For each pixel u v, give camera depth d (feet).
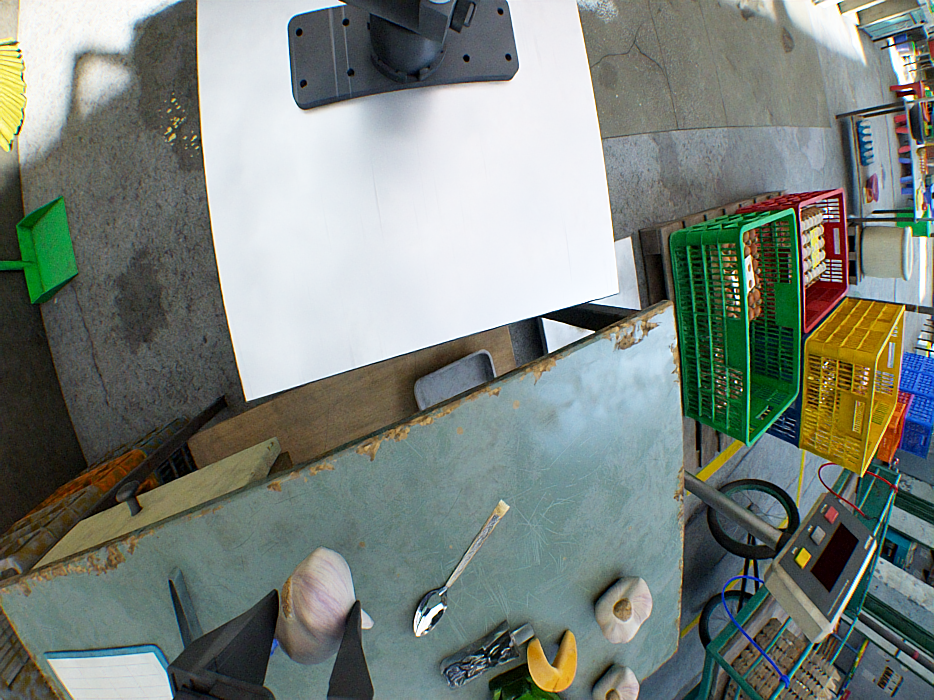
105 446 2.442
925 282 12.639
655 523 1.247
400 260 0.911
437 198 0.917
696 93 4.077
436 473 0.933
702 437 4.353
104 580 0.637
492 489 0.992
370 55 0.773
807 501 7.228
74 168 1.968
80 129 1.925
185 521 0.724
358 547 0.892
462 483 0.961
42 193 1.833
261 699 0.345
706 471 5.142
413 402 2.725
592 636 1.243
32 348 1.828
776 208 3.390
